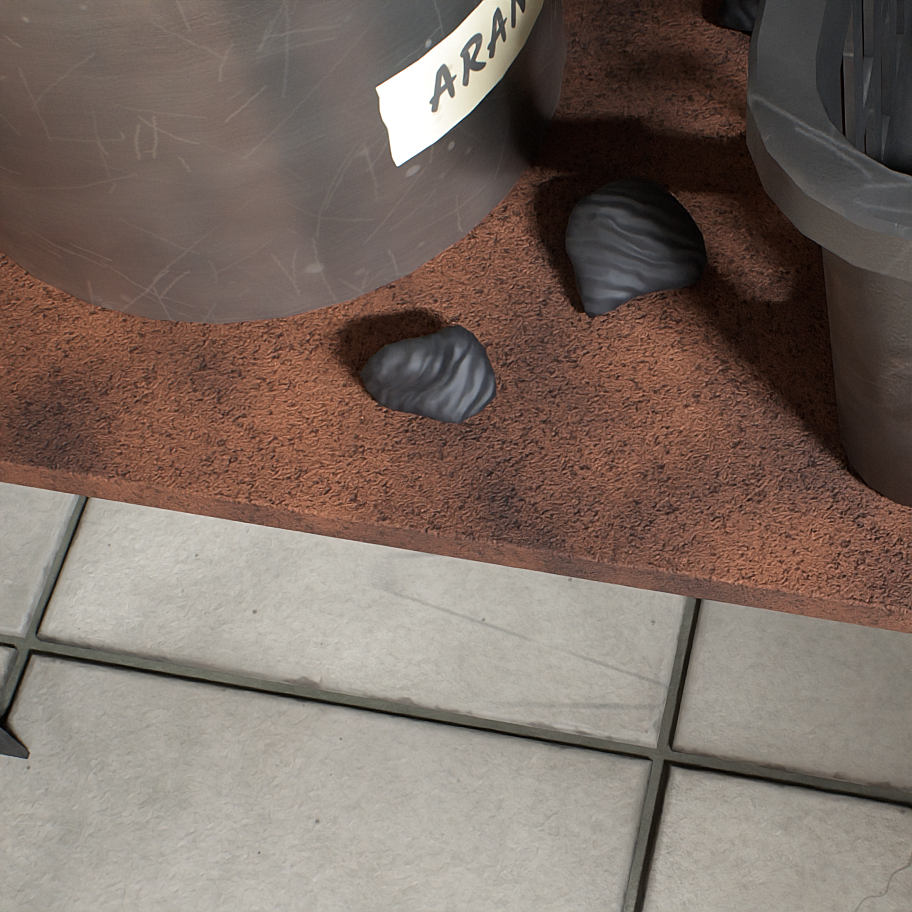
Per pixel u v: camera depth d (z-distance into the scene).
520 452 0.371
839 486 0.366
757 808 0.600
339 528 0.370
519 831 0.598
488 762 0.609
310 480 0.369
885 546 0.360
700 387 0.378
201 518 0.653
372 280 0.384
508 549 0.363
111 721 0.618
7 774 0.610
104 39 0.299
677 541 0.361
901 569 0.358
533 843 0.596
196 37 0.302
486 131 0.373
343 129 0.338
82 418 0.376
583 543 0.361
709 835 0.596
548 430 0.373
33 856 0.597
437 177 0.369
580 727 0.615
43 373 0.381
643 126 0.409
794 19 0.255
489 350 0.383
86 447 0.373
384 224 0.369
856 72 0.305
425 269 0.392
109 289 0.376
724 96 0.413
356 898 0.589
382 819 0.601
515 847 0.596
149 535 0.650
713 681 0.622
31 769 0.611
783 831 0.597
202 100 0.316
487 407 0.376
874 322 0.288
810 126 0.246
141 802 0.605
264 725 0.617
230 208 0.346
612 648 0.628
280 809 0.603
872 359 0.302
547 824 0.599
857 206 0.240
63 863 0.595
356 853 0.596
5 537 0.651
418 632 0.632
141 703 0.621
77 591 0.640
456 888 0.590
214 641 0.631
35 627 0.640
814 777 0.610
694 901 0.586
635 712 0.617
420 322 0.386
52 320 0.388
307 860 0.595
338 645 0.630
